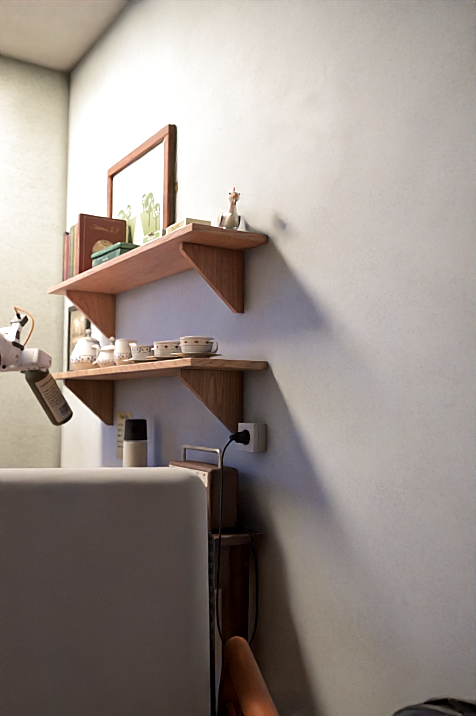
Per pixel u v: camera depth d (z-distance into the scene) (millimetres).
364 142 1449
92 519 1149
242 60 1875
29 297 2978
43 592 1099
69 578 1111
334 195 1524
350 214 1476
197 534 1172
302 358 1596
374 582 1369
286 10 1710
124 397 2455
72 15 2666
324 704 1480
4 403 2896
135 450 2136
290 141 1672
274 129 1732
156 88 2337
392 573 1329
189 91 2132
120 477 1187
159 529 1157
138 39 2486
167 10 2290
